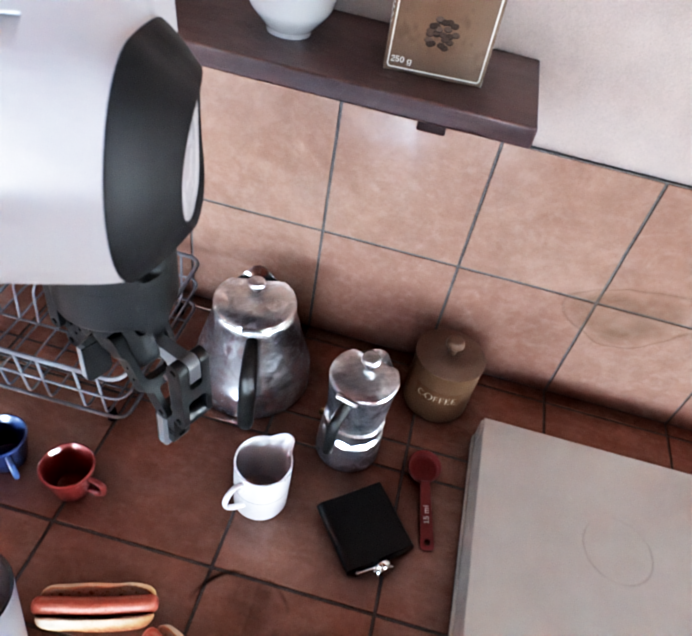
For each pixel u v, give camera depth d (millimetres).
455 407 923
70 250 205
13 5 194
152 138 201
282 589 744
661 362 932
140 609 670
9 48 187
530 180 781
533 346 966
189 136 230
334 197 861
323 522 796
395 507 841
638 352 929
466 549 772
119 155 193
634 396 991
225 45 591
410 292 947
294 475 850
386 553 770
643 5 634
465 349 915
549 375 1000
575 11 651
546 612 705
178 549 756
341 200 862
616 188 763
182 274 983
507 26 675
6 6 193
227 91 788
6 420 790
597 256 833
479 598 704
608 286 862
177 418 412
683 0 624
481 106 585
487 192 805
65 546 739
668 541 792
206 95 799
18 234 197
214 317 837
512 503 796
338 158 819
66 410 866
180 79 219
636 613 720
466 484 870
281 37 622
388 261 916
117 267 215
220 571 747
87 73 190
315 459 872
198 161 265
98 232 201
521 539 763
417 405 937
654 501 831
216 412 901
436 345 912
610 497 825
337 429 744
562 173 765
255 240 944
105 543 748
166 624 697
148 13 240
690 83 674
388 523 797
